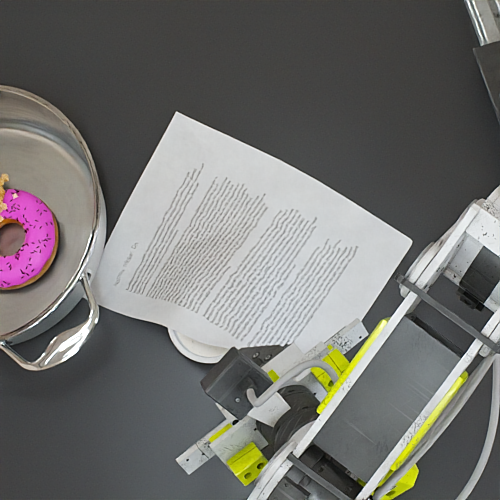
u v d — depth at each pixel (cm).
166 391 114.6
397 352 81.3
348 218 116.4
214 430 101.2
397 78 119.3
